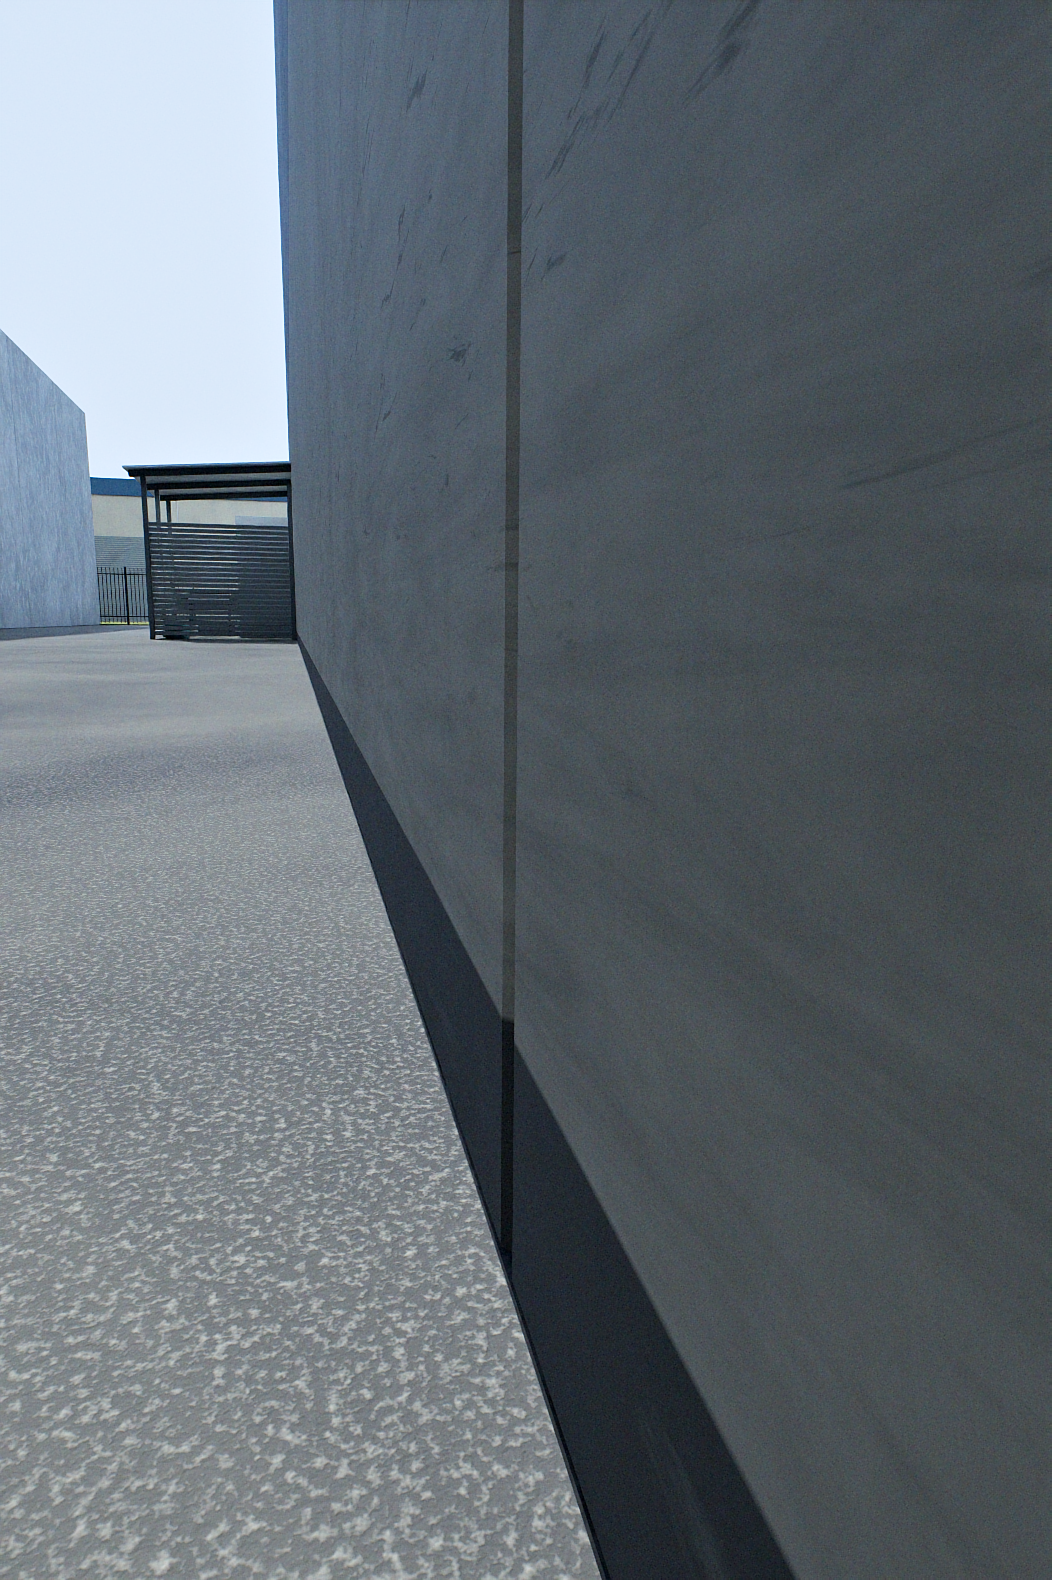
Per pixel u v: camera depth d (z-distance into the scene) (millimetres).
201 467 15742
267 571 16270
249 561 16184
